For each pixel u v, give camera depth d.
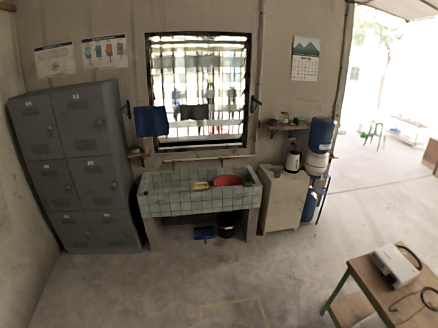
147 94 1.922
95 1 1.447
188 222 2.682
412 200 3.045
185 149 2.273
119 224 1.973
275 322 1.554
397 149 5.226
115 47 1.670
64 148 1.544
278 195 2.229
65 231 1.897
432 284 0.978
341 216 2.799
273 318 1.589
